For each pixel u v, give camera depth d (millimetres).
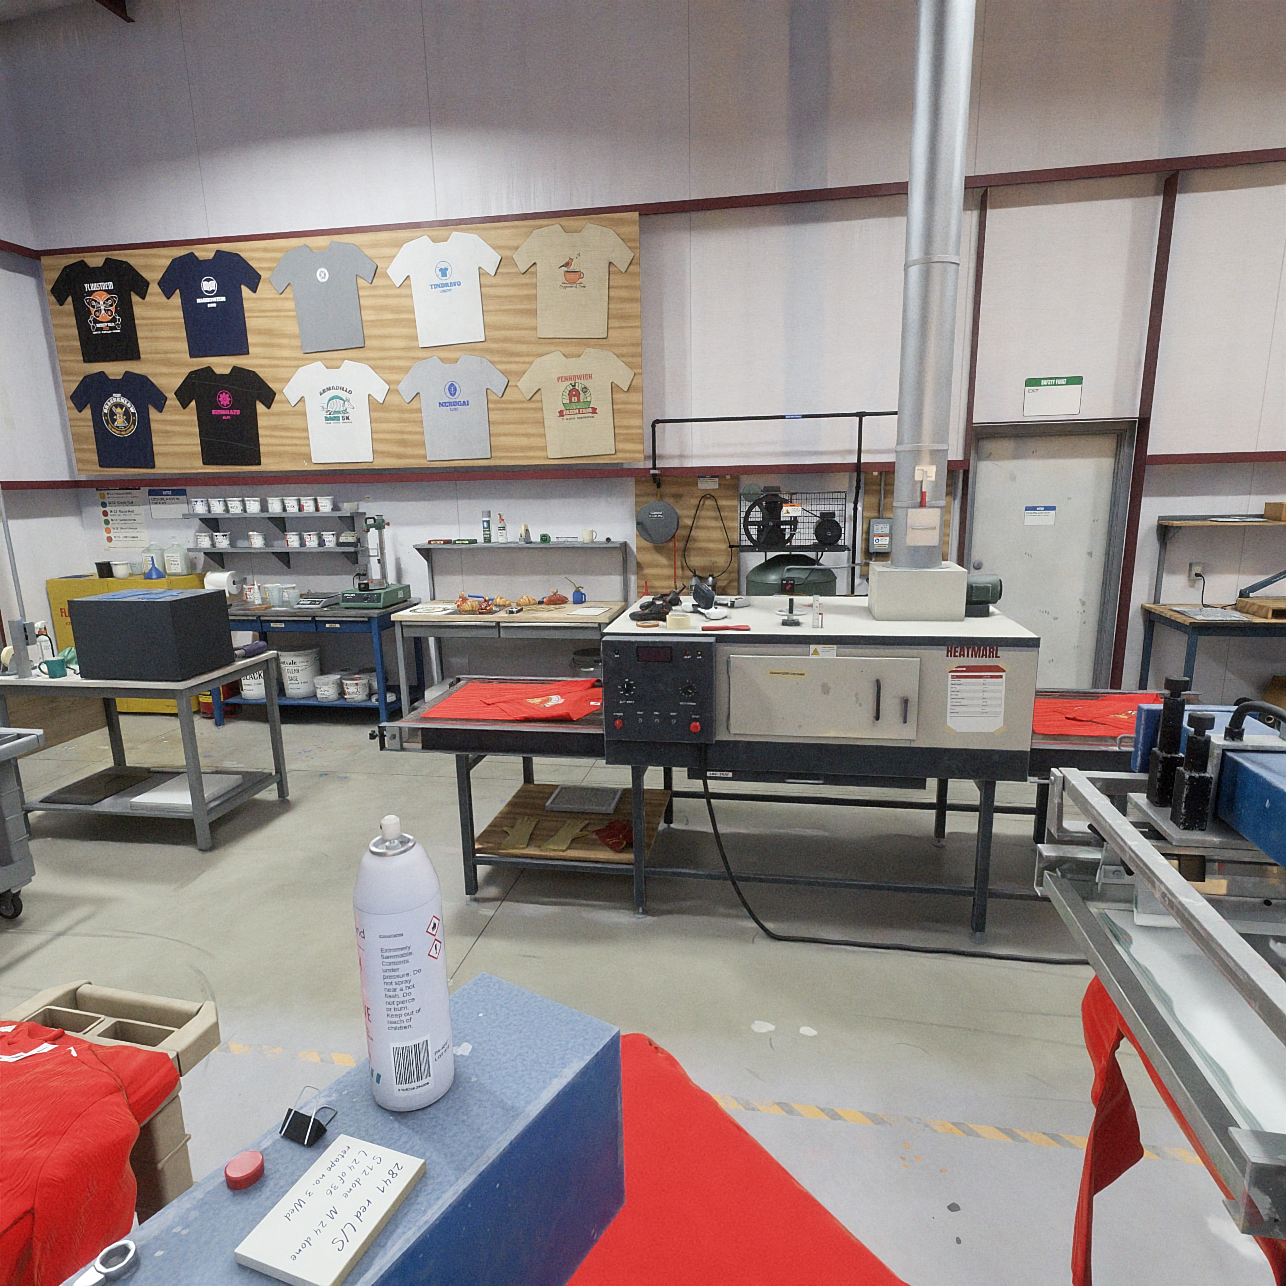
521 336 5725
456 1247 578
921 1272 1912
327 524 6516
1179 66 4926
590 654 6154
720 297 5644
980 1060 2583
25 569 6391
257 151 5981
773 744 3146
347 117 5820
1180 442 5348
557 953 3207
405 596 6281
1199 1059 1205
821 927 3349
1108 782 1673
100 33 5997
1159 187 5071
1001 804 4530
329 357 5999
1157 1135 2287
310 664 6321
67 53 6070
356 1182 576
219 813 4251
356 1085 680
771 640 3058
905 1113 2378
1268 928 1424
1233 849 1421
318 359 6016
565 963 3140
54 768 5463
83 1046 1531
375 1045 642
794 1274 974
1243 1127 1082
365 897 615
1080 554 5648
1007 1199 2096
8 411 6237
